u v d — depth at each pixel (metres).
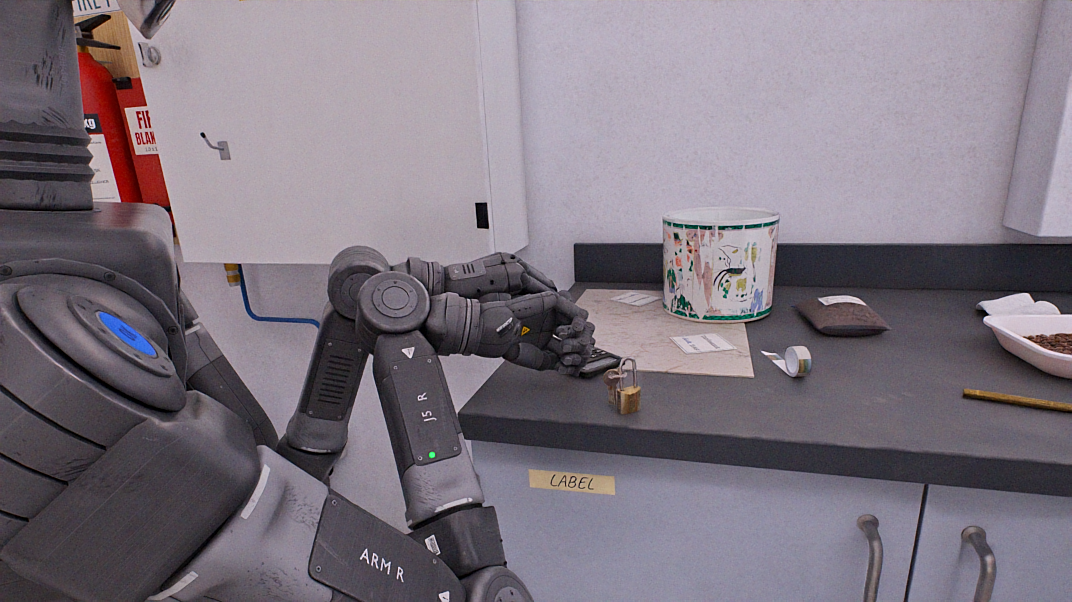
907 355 0.730
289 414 1.522
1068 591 0.543
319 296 1.383
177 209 1.140
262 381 1.512
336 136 1.003
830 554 0.595
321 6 0.940
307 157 1.030
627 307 0.983
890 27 0.933
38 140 0.387
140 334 0.297
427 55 0.920
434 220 1.004
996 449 0.511
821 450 0.539
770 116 1.017
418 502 0.472
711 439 0.565
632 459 0.621
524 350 0.620
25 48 0.381
